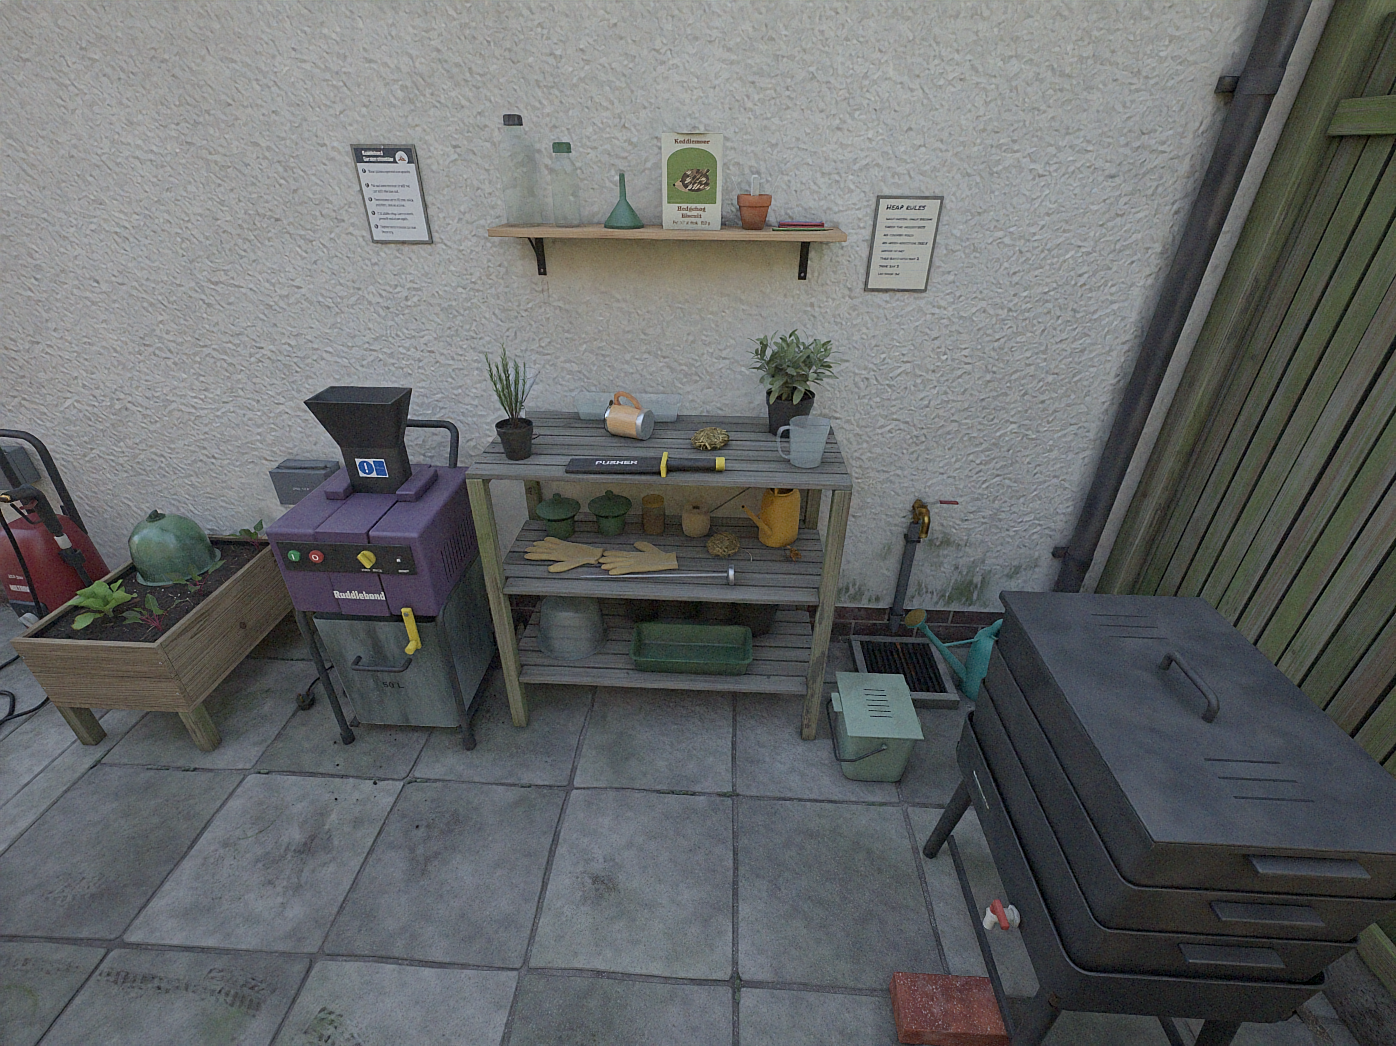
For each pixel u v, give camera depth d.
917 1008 1.263
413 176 1.615
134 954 1.396
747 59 1.463
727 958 1.398
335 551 1.535
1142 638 1.095
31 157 1.644
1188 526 1.791
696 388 1.867
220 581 1.957
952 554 2.112
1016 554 2.099
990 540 2.077
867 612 2.267
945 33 1.421
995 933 1.448
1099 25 1.400
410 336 1.832
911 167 1.555
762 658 1.936
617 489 2.052
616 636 2.018
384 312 1.801
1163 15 1.386
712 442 1.628
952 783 1.794
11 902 1.491
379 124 1.567
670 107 1.518
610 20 1.440
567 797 1.751
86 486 2.151
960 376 1.809
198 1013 1.302
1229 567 1.645
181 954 1.397
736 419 1.837
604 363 1.843
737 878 1.559
